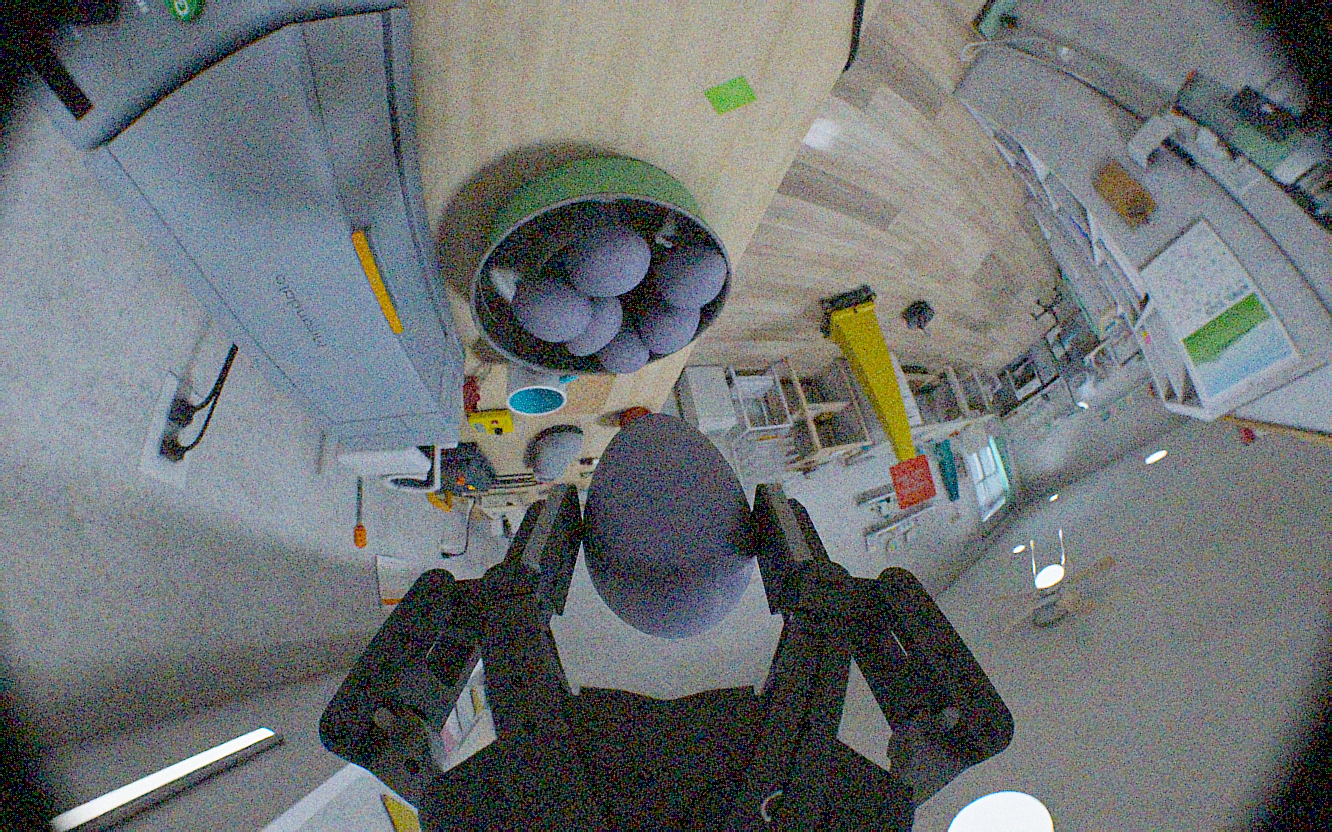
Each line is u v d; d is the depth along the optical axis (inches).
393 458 16.81
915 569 102.28
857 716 48.35
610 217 11.49
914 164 38.15
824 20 4.36
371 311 6.92
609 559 3.80
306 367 7.38
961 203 44.20
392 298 7.58
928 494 60.82
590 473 44.28
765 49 5.99
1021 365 147.08
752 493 99.67
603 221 11.30
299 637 9.00
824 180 44.72
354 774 3.18
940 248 58.89
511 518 54.53
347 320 6.75
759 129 9.36
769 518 3.78
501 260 13.21
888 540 104.36
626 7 4.37
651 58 6.38
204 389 4.86
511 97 6.66
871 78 24.12
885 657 2.47
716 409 92.82
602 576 3.88
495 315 13.72
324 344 7.02
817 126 34.64
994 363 140.73
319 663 9.77
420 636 2.01
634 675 72.29
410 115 5.32
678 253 11.36
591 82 6.94
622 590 3.72
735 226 14.07
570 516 4.09
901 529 100.88
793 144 9.95
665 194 9.62
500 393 23.33
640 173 9.71
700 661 77.12
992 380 159.65
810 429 92.33
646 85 7.39
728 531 3.84
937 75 18.97
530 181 9.78
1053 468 121.12
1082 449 95.61
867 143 36.19
